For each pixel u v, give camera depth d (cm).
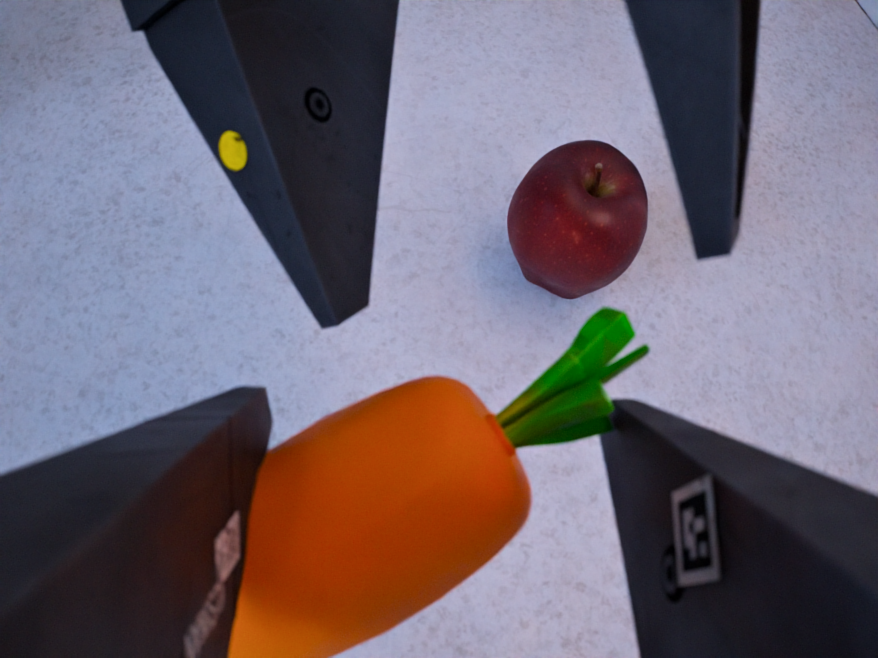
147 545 6.6
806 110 51.2
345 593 10.8
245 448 10.9
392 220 41.9
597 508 35.4
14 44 46.0
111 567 5.7
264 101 12.8
